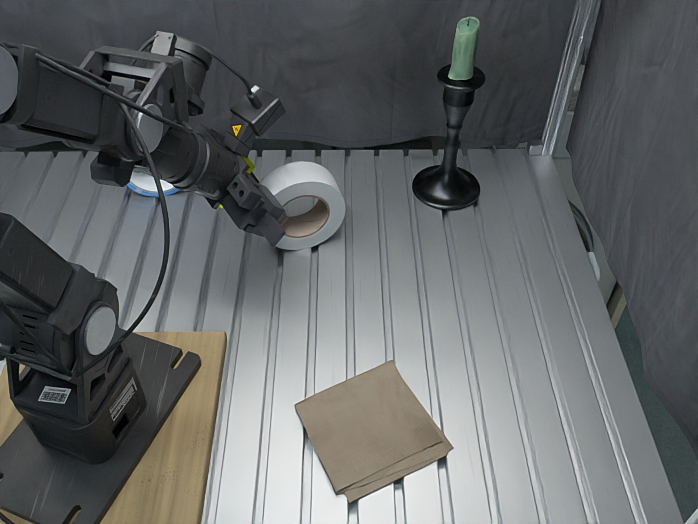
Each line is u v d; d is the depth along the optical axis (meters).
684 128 0.654
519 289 0.818
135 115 0.555
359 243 0.875
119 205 0.930
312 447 0.674
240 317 0.805
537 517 0.623
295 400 0.711
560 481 0.647
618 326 1.882
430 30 0.907
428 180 0.938
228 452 0.670
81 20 0.883
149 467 0.640
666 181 0.695
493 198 0.936
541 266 0.845
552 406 0.704
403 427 0.683
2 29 0.897
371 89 0.949
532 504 0.631
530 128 1.010
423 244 0.873
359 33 0.888
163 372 0.703
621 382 0.725
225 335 0.752
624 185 0.794
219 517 0.624
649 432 0.683
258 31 0.910
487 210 0.919
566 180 1.271
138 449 0.642
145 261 0.854
